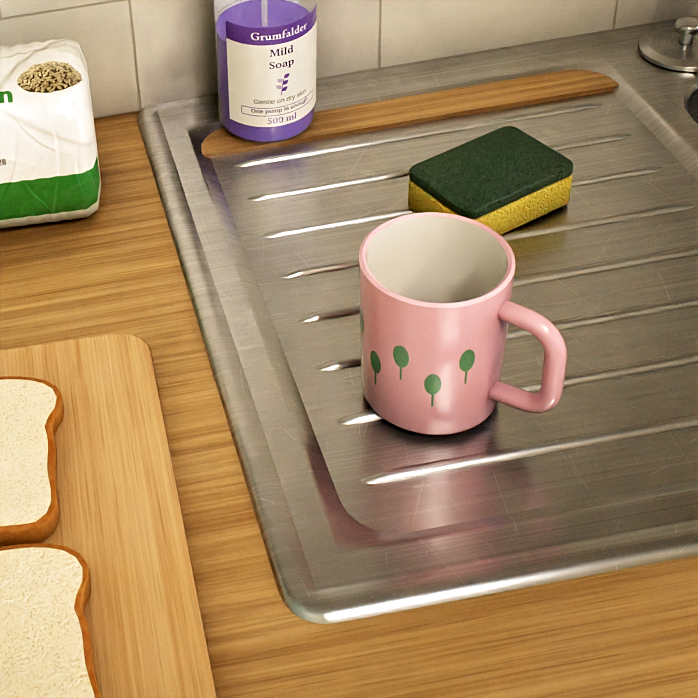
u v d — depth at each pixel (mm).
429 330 648
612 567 608
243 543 646
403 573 617
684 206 838
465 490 664
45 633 580
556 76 986
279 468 682
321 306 797
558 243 823
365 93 992
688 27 971
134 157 957
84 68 869
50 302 824
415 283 727
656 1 1021
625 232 825
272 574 628
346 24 994
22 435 687
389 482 674
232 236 861
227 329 779
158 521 644
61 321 807
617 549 613
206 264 835
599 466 667
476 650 581
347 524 648
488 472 672
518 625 589
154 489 661
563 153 906
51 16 956
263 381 738
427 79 999
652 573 605
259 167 934
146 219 889
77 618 585
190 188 910
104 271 845
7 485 658
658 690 555
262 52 900
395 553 628
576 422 694
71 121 839
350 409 721
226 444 704
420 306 642
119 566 623
